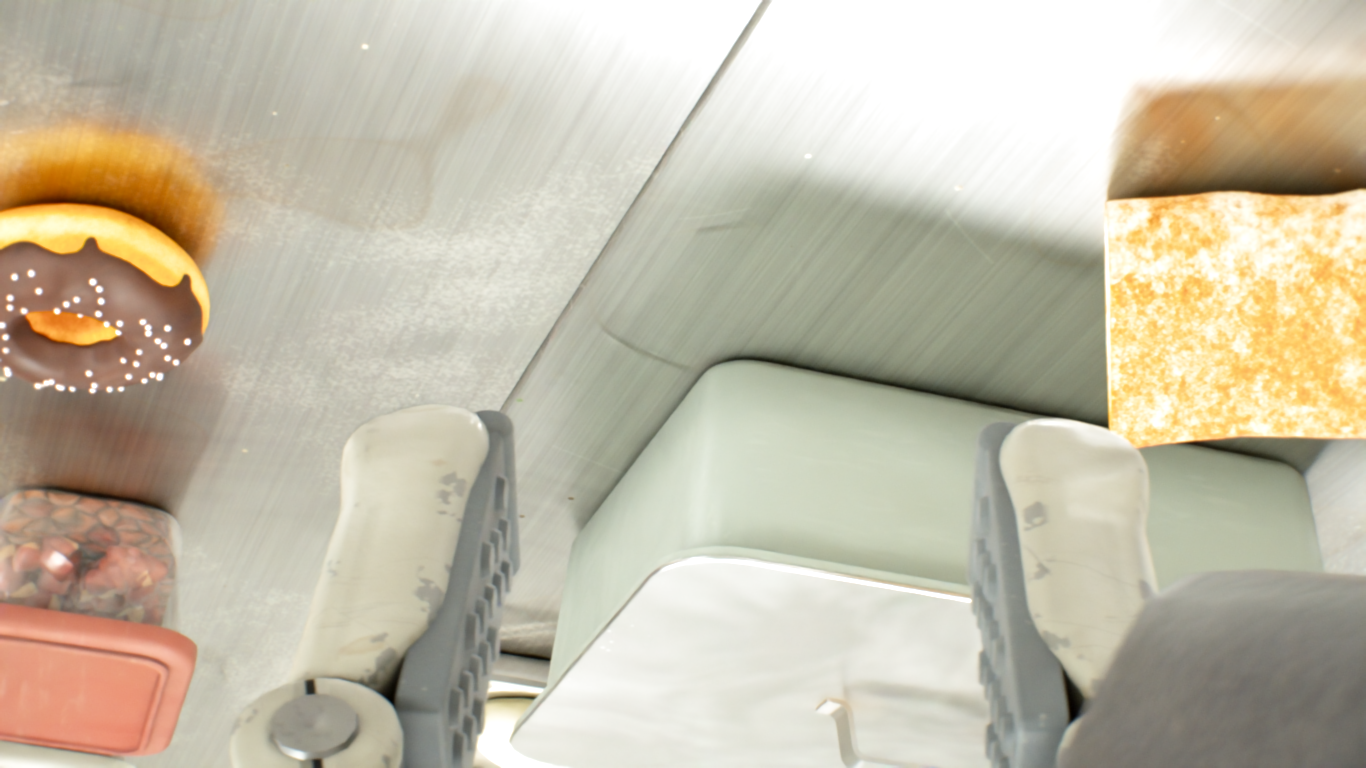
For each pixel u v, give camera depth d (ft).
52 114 3.128
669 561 3.412
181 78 3.049
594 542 3.990
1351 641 0.186
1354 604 0.192
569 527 4.134
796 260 3.365
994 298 3.429
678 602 3.501
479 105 3.076
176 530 4.214
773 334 3.543
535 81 3.026
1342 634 0.188
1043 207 3.223
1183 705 0.212
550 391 3.720
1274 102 2.995
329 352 3.644
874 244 3.320
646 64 2.986
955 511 3.570
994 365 3.594
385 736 0.594
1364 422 3.202
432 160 3.188
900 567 3.496
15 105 3.113
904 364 3.603
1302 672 0.191
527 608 4.438
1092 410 3.701
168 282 3.292
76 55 3.014
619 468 3.935
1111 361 3.156
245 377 3.723
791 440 3.541
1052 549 0.646
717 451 3.517
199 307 3.350
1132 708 0.224
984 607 0.679
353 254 3.399
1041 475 0.668
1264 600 0.210
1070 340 3.522
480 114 3.093
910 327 3.509
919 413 3.633
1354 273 3.022
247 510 4.131
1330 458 3.805
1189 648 0.218
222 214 3.322
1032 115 3.043
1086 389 3.645
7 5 2.929
